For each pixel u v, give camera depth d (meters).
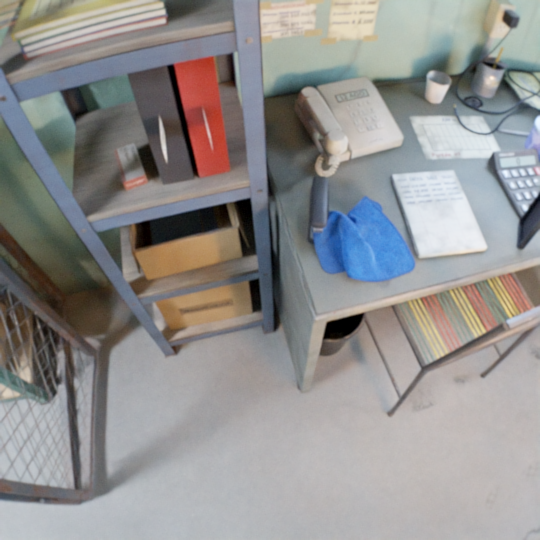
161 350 1.456
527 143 0.971
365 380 1.460
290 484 1.298
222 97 0.972
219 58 0.943
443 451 1.329
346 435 1.370
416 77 1.129
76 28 0.515
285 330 1.412
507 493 1.241
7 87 0.524
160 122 0.693
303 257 0.835
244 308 1.401
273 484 1.299
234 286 1.257
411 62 1.079
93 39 0.538
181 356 1.517
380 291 0.795
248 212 1.239
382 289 0.797
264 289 1.249
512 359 1.475
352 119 0.963
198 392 1.452
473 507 1.230
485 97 1.079
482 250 0.834
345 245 0.809
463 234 0.842
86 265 1.509
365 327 1.557
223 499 1.277
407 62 1.077
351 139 0.945
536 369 1.450
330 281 0.808
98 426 1.393
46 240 1.334
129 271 1.150
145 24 0.542
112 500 1.271
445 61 1.095
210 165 0.826
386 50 1.030
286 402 1.430
